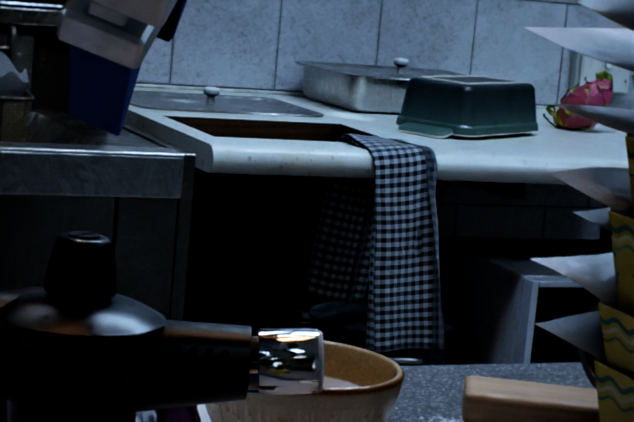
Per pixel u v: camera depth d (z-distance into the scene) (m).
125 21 0.455
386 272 2.347
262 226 3.132
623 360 0.997
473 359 2.663
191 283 3.093
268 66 3.079
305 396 0.899
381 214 2.334
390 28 3.164
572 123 2.902
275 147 2.284
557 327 1.029
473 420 1.085
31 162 2.152
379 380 0.981
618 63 1.001
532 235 3.369
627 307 1.002
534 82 3.309
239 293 3.135
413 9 3.176
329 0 3.105
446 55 3.221
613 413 1.007
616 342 1.000
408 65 3.193
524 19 3.276
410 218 2.353
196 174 3.060
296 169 2.290
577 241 2.901
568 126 2.912
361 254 2.451
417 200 2.355
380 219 2.335
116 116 0.498
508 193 2.488
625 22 0.992
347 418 0.911
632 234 0.982
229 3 3.028
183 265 2.274
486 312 2.628
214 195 3.081
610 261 1.046
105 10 0.454
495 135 2.650
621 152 2.629
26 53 2.628
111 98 0.490
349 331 2.465
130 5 0.448
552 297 2.518
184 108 2.640
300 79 3.109
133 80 0.488
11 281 2.181
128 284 2.246
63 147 2.188
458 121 2.591
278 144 2.311
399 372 0.951
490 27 3.249
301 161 2.289
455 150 2.439
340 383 1.002
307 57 3.107
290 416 0.903
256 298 3.152
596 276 1.024
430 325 2.379
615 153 2.605
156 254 2.255
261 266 3.101
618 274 1.007
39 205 2.178
